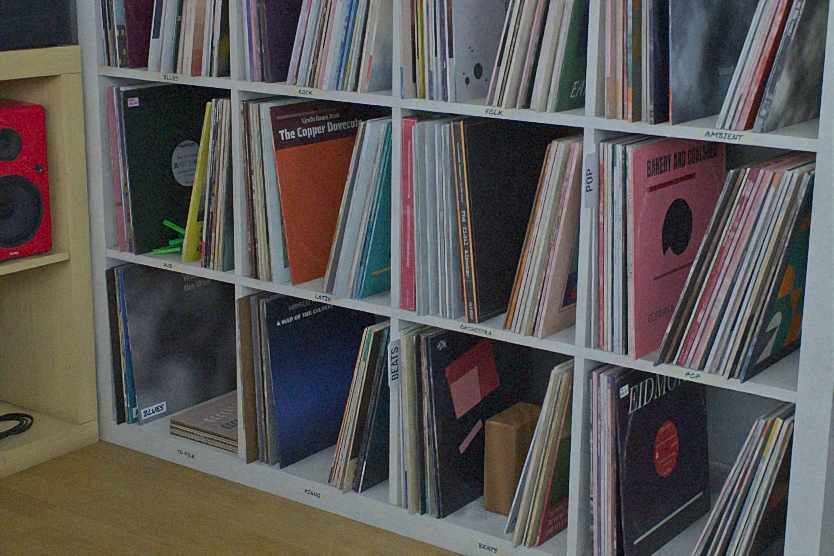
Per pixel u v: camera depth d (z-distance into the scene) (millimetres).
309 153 2519
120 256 2725
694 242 2220
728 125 1948
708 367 2026
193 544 2393
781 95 1915
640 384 2200
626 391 2163
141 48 2631
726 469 2583
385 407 2447
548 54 2064
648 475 2236
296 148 2491
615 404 2142
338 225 2390
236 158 2498
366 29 2281
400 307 2353
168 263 2651
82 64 2679
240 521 2485
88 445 2829
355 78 2315
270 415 2585
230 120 2491
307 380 2635
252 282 2533
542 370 2787
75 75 2657
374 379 2416
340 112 2589
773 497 2043
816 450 1959
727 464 2589
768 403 2518
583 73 2135
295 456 2618
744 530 2057
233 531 2445
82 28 2659
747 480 2038
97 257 2761
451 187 2245
